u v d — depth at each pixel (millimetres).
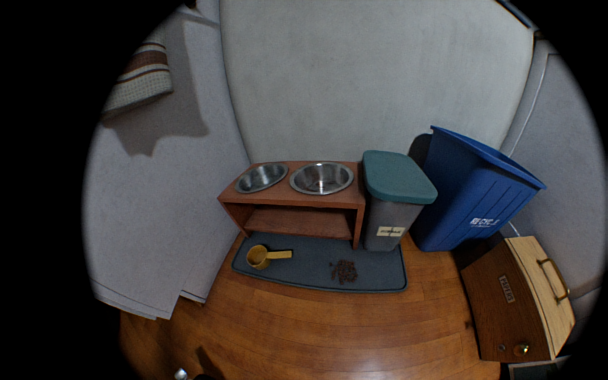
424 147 399
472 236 327
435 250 397
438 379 139
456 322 237
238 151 386
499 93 187
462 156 206
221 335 187
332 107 334
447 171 263
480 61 144
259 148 427
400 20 128
